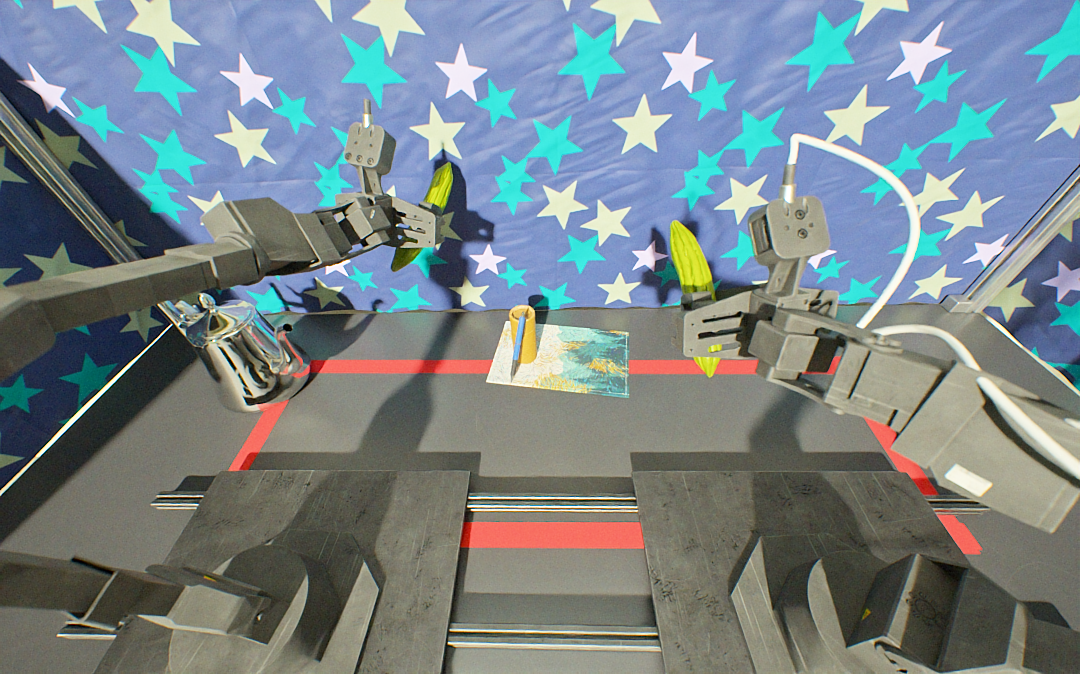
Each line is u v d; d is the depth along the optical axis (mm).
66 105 607
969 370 215
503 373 737
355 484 567
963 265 768
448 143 632
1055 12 506
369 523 527
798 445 612
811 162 646
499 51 550
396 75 572
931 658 301
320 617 415
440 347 797
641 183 670
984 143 619
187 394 735
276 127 628
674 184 673
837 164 645
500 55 553
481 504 545
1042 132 602
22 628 479
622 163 653
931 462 233
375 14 523
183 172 675
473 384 725
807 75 560
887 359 243
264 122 622
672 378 716
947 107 586
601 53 548
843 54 545
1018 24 517
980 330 771
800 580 407
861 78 564
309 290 850
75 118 620
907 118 593
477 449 629
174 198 711
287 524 530
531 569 503
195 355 809
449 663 439
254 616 342
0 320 182
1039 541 503
